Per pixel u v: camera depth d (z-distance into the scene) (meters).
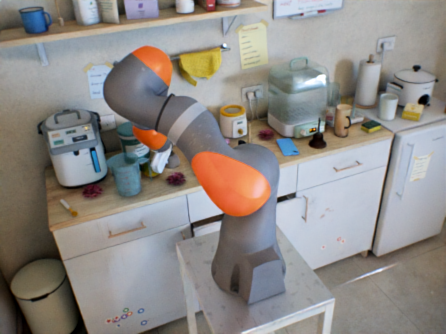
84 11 1.544
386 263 2.421
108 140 1.967
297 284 1.267
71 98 1.806
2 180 1.864
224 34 1.928
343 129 1.984
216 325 1.156
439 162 2.197
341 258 2.348
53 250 2.145
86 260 1.672
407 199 2.248
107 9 1.550
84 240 1.622
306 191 1.972
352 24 2.181
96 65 1.780
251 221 1.181
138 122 1.142
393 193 2.174
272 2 1.949
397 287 2.268
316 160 1.898
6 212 1.945
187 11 1.654
